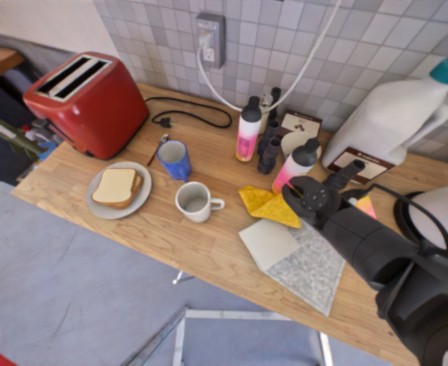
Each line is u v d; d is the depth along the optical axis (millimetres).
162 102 676
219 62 514
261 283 395
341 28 391
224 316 995
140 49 616
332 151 487
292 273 400
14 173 1345
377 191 503
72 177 520
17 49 861
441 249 114
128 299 1146
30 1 614
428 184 514
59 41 722
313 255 419
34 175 522
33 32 731
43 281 1191
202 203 477
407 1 328
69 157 553
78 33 655
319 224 252
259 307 1129
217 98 676
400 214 450
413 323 131
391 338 351
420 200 427
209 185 509
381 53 402
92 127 447
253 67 530
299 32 422
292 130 558
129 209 460
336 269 405
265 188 506
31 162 1423
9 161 1296
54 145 1220
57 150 566
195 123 625
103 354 1021
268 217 415
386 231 184
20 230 1350
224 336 1061
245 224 457
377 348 344
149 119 633
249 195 480
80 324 1084
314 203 255
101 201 449
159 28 532
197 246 431
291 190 326
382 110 350
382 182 517
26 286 1177
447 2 314
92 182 494
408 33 361
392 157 400
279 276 397
